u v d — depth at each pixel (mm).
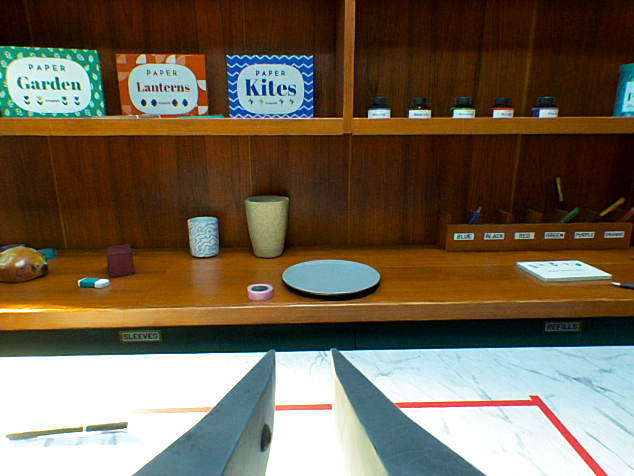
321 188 1116
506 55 1052
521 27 1037
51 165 1070
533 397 608
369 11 1012
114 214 1109
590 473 477
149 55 984
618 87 1007
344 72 859
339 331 813
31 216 1101
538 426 550
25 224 1105
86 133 869
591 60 1064
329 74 1044
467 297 808
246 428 83
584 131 914
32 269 899
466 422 557
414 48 1038
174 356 718
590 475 474
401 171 1114
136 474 69
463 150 1107
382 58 1041
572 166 1131
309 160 1096
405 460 72
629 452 508
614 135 1115
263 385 99
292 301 792
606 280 895
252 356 717
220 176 1096
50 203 1094
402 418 85
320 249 1123
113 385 639
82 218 1108
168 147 1072
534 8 1027
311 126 886
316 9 1006
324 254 1079
